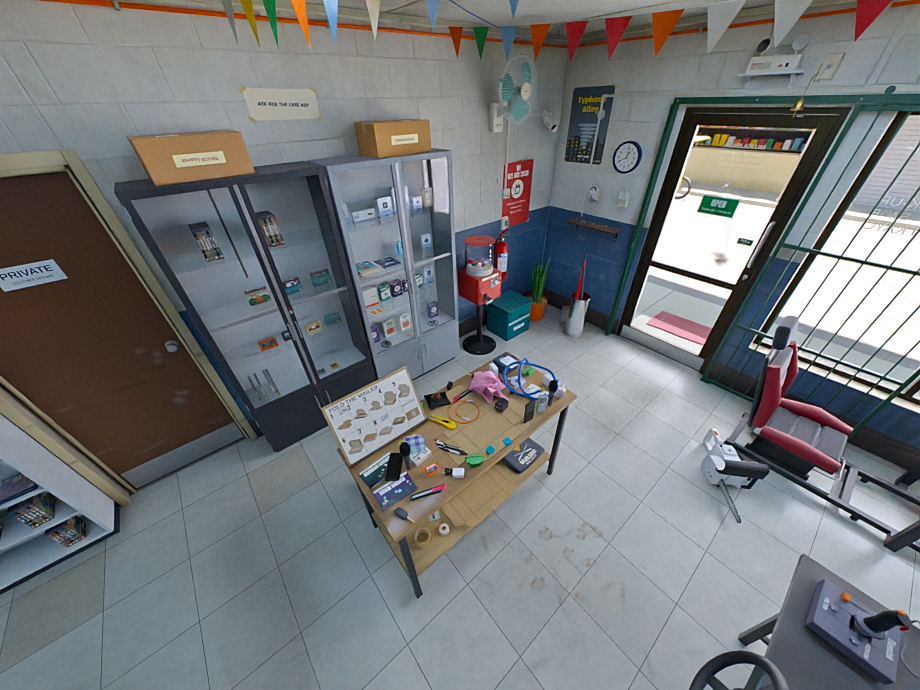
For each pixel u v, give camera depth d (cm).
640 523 211.3
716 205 260.3
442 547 185.8
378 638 168.8
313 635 170.3
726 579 186.2
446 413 182.6
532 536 206.4
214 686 156.1
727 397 296.7
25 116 135.4
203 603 182.1
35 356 173.5
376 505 142.3
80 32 134.8
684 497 224.3
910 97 172.7
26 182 147.2
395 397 166.5
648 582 185.8
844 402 248.1
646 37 248.5
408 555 149.8
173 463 243.9
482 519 196.8
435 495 145.3
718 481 227.0
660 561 194.0
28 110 135.2
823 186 213.1
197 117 166.7
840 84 192.4
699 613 174.3
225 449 263.0
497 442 166.6
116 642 169.6
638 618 173.1
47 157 142.5
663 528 208.6
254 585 188.4
